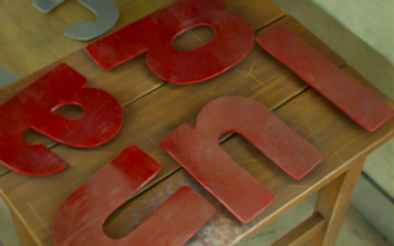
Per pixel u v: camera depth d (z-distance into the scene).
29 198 0.983
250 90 1.105
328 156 1.041
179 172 1.015
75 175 1.006
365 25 1.185
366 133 1.067
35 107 1.055
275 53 1.134
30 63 1.388
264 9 1.205
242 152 1.039
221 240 0.957
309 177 1.019
